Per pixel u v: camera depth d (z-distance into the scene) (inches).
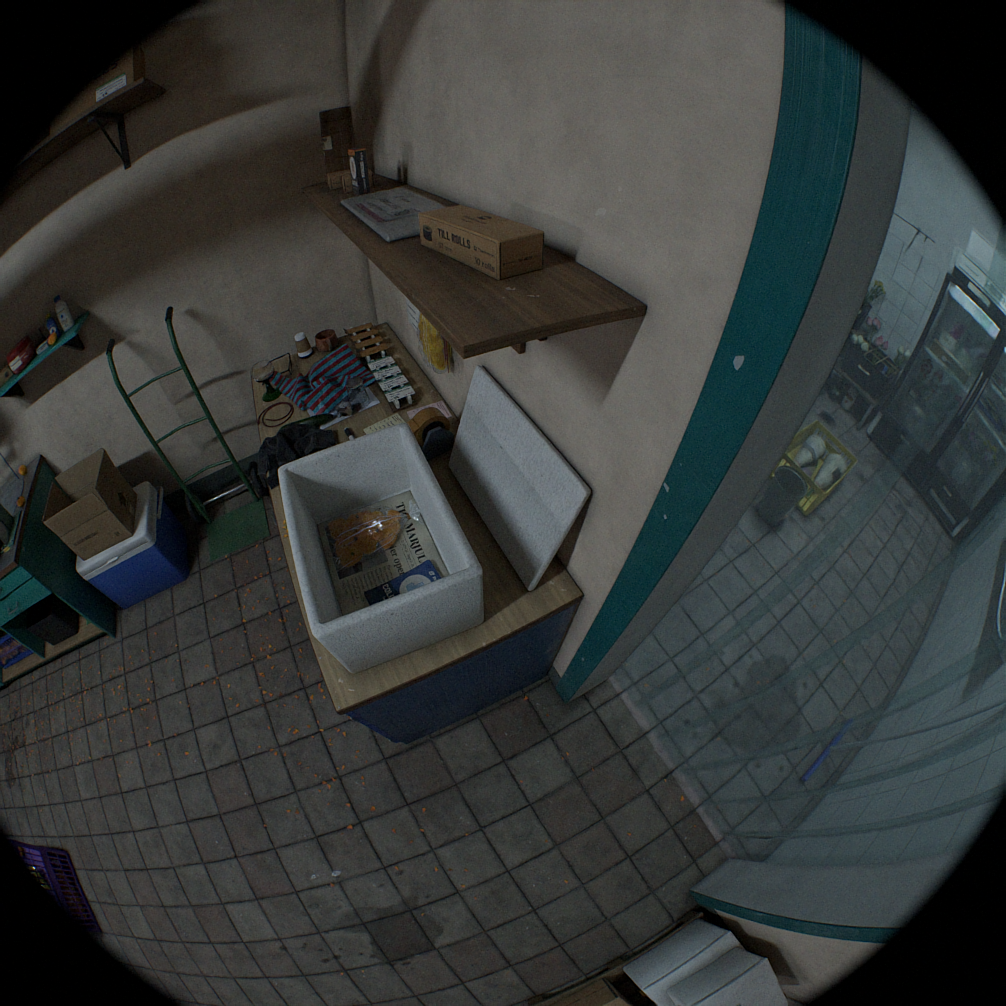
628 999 27.95
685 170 13.26
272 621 69.05
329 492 42.45
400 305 59.90
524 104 18.49
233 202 47.13
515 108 19.33
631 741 57.98
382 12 22.05
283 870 43.50
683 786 52.84
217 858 42.36
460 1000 31.24
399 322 64.03
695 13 6.41
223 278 55.92
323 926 38.28
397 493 47.07
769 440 19.90
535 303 19.10
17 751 39.70
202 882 38.65
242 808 48.85
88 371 50.16
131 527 59.45
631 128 14.03
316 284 66.42
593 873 45.57
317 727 58.66
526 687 63.77
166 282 50.00
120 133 24.81
